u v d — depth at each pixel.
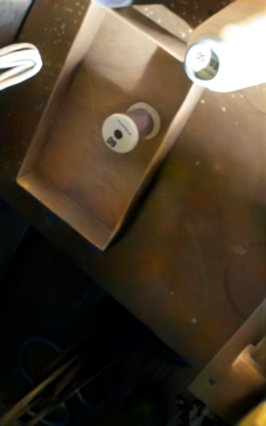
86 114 0.688
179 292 0.712
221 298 0.690
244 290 0.675
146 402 1.088
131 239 0.717
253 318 0.654
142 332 1.039
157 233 0.700
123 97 0.661
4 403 1.338
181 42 0.611
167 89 0.637
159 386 1.131
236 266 0.670
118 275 0.741
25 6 0.680
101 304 1.039
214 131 0.632
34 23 0.683
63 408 1.260
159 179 0.677
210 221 0.666
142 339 1.113
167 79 0.633
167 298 0.722
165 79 0.634
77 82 0.680
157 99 0.645
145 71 0.641
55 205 0.719
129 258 0.727
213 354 0.719
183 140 0.650
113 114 0.673
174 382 1.113
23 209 0.773
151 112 0.645
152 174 0.661
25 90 0.716
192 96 0.606
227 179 0.643
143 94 0.650
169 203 0.681
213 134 0.634
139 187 0.654
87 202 0.724
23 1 0.670
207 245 0.677
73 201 0.732
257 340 0.660
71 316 1.169
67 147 0.712
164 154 0.651
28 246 1.220
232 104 0.615
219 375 0.696
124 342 1.031
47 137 0.716
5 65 0.428
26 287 1.195
